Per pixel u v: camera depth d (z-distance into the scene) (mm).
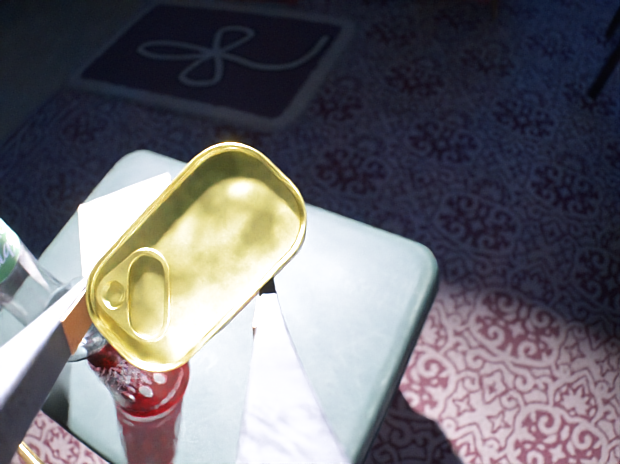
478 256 949
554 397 765
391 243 508
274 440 118
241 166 195
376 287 478
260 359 150
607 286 870
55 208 1156
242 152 195
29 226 1132
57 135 1329
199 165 195
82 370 454
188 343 191
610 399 742
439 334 865
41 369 152
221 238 193
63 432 819
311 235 523
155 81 1404
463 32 1400
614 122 1125
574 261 913
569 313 851
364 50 1384
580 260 913
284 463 111
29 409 141
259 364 148
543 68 1271
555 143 1101
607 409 733
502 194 1030
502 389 789
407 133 1166
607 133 1105
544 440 724
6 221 1154
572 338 822
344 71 1333
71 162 1249
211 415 417
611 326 821
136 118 1320
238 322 468
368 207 1049
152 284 192
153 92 1372
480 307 885
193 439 406
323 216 539
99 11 1786
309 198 1081
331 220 535
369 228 525
